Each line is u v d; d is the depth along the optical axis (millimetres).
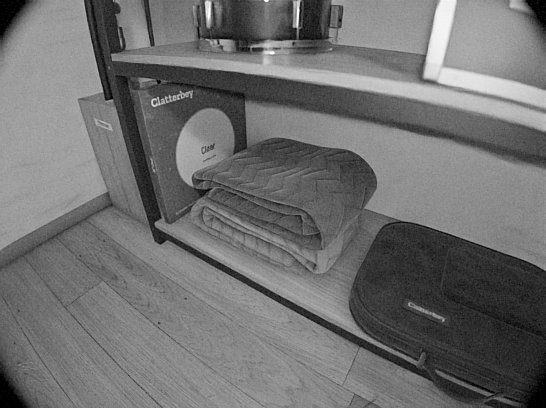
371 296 614
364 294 619
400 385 604
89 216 1107
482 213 796
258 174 762
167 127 784
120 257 925
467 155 748
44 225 957
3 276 822
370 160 920
